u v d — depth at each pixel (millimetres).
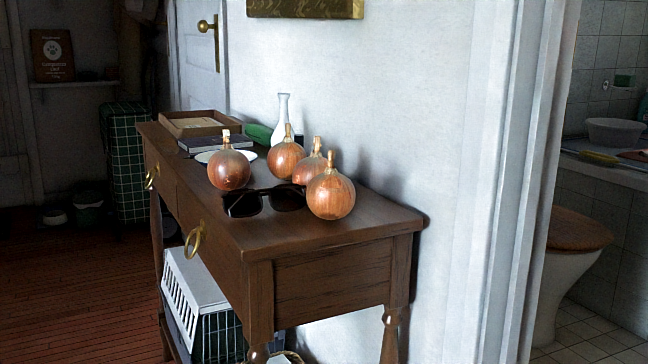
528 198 718
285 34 1295
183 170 1078
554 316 1877
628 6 2427
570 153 2206
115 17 2917
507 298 772
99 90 3193
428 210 860
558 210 1921
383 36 918
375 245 838
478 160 720
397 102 903
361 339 1122
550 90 682
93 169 3297
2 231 2797
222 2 1680
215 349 1503
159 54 2851
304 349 1424
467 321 782
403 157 906
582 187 2094
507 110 683
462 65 749
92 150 3265
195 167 1101
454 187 795
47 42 2901
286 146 983
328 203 779
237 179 915
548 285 1755
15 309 2071
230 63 1721
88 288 2239
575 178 2118
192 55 2190
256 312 767
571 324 2028
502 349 793
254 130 1306
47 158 3164
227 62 1737
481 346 781
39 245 2651
